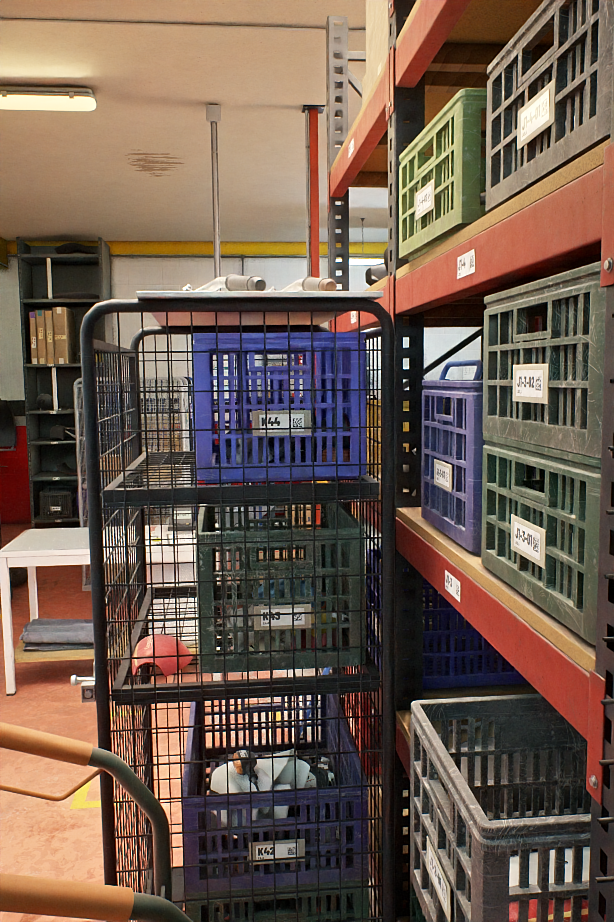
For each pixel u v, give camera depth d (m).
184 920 0.895
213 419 2.026
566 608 0.931
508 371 1.126
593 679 0.838
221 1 3.292
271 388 2.034
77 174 6.050
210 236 8.797
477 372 3.055
